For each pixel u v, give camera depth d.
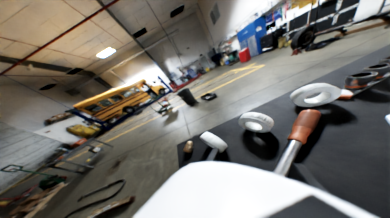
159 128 2.722
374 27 2.189
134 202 1.097
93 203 1.336
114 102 7.018
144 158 1.768
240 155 0.196
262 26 5.085
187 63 11.183
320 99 0.209
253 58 5.707
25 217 1.657
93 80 10.553
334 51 2.065
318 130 0.172
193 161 0.235
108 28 6.447
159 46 9.953
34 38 4.979
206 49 10.912
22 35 4.647
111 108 6.906
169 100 6.101
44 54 6.045
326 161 0.134
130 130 3.966
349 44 2.037
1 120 5.762
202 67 11.144
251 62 4.959
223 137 0.259
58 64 7.269
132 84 7.746
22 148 5.594
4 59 4.994
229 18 6.590
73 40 6.086
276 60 3.350
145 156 1.810
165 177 1.203
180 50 10.517
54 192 2.079
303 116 0.185
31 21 4.327
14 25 4.192
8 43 4.686
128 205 1.098
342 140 0.146
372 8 2.718
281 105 0.266
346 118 0.169
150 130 2.908
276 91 1.741
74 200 1.617
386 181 0.102
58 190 2.136
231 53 7.915
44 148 6.257
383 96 0.173
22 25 4.309
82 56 7.662
